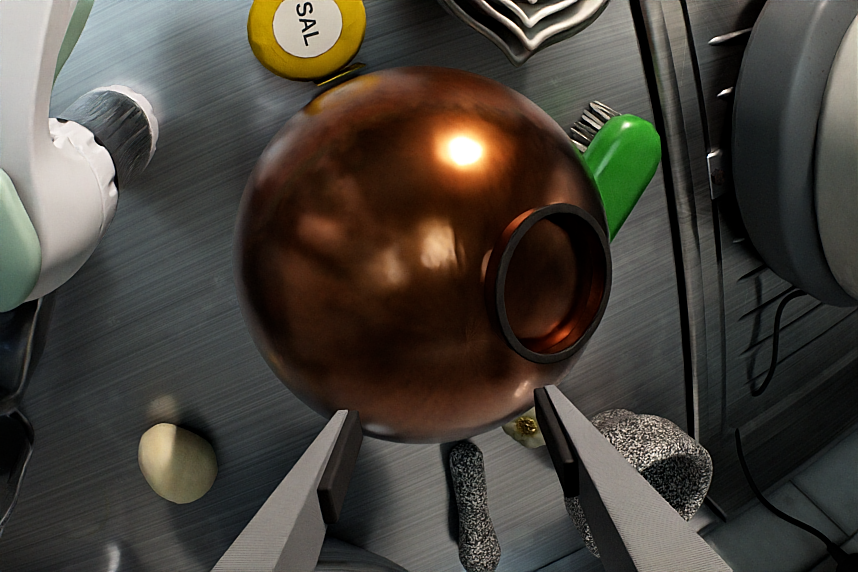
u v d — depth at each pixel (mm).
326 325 253
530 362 267
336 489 88
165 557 474
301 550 72
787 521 535
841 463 595
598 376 526
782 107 395
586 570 593
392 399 265
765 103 412
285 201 259
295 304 257
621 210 402
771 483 598
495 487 543
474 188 245
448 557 565
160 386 414
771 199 434
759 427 636
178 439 408
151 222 369
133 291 382
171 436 406
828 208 393
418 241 240
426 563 560
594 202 286
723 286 538
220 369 422
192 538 473
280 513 74
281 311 263
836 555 465
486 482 537
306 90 367
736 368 589
